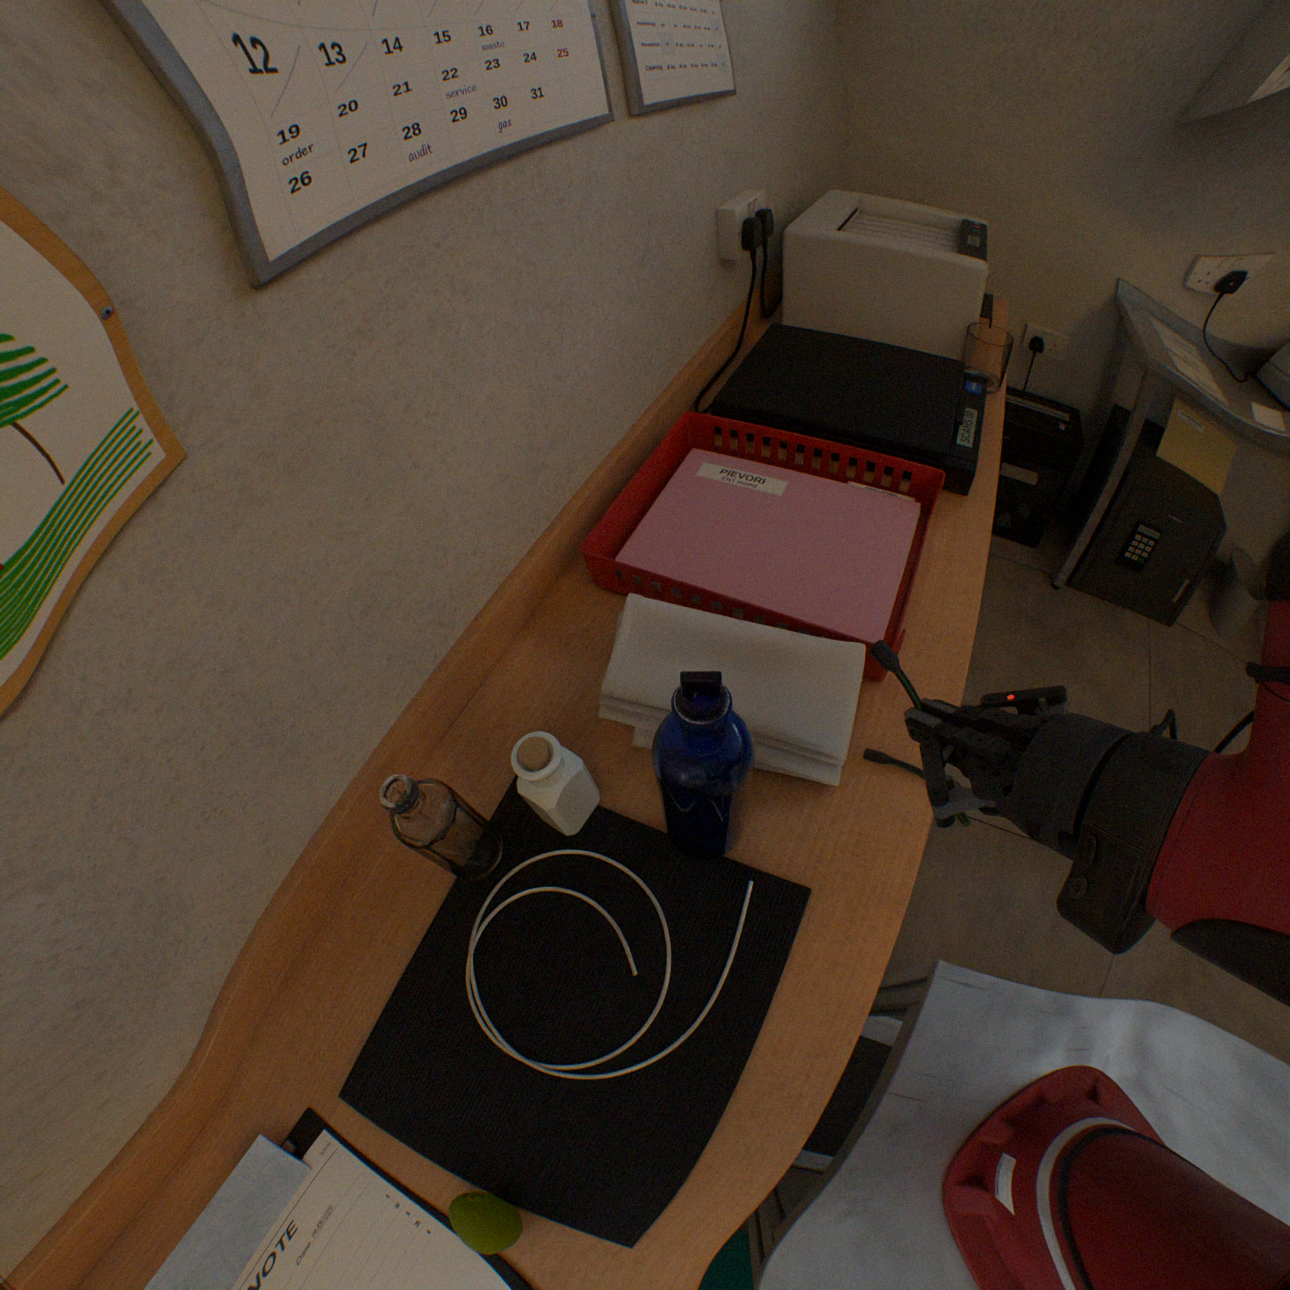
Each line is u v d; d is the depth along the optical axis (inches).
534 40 13.25
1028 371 61.97
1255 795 4.82
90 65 6.23
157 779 12.56
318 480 15.33
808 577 24.71
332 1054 15.91
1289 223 32.27
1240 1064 11.67
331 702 18.26
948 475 27.82
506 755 22.67
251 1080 14.48
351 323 14.38
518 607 25.61
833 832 19.42
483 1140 14.03
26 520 6.90
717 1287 19.83
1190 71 29.75
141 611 11.32
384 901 19.49
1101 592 63.63
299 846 18.33
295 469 14.51
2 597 6.77
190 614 12.75
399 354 16.33
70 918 9.09
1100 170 35.25
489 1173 13.16
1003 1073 14.00
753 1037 15.66
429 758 22.93
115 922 10.55
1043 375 62.60
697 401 35.34
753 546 26.13
